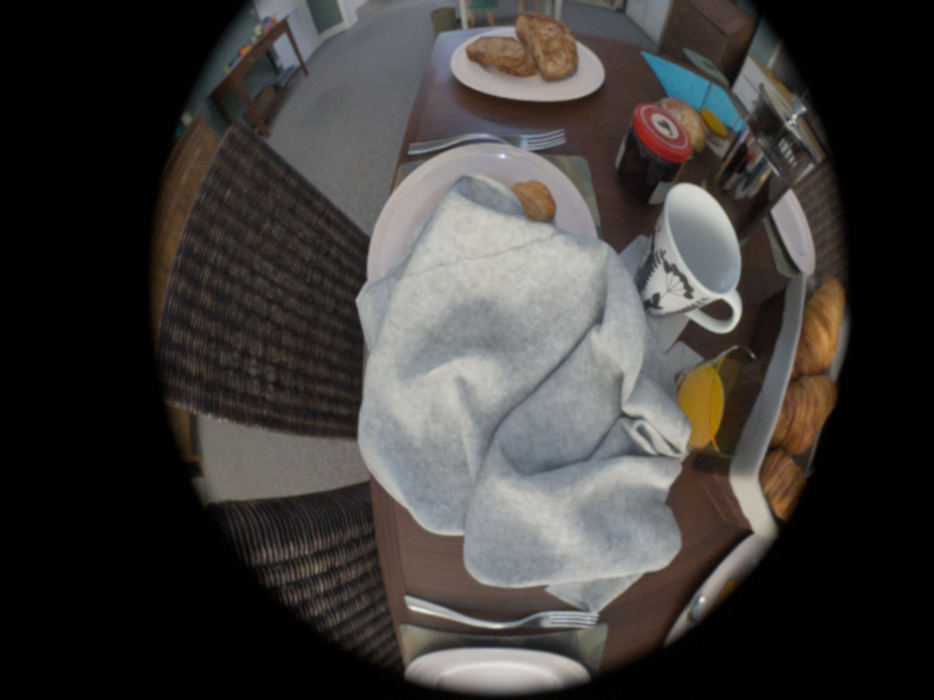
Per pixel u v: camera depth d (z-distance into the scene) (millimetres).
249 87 1420
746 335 234
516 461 195
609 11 2311
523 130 336
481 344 210
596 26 2012
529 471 194
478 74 364
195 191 840
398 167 324
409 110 1481
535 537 163
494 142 330
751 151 174
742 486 110
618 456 197
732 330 238
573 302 223
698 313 202
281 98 1958
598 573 140
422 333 218
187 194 746
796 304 151
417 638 127
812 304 134
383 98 1567
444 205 202
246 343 261
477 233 208
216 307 208
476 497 175
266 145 290
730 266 159
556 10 1599
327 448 866
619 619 132
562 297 226
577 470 174
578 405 198
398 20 2272
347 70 1859
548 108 353
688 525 168
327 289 475
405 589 161
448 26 1746
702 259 202
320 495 201
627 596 145
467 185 215
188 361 141
